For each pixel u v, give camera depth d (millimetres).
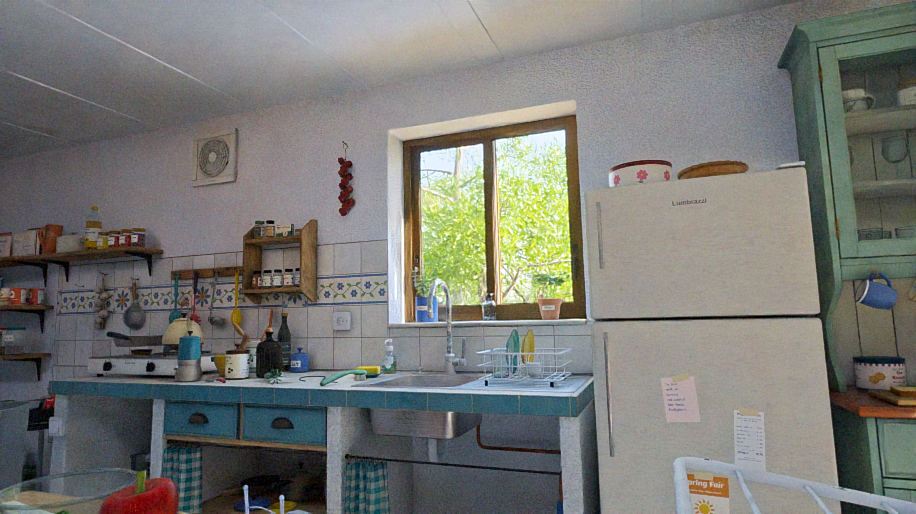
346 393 1890
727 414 1461
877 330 1855
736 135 2102
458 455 2371
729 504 1437
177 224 3125
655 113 2220
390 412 1945
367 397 1857
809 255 1430
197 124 3150
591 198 1653
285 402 1976
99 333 3247
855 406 1491
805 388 1403
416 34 2246
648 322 1559
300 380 2219
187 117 3090
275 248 2838
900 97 1793
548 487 2220
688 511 409
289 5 2020
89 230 3169
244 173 2982
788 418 1409
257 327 2826
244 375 2316
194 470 2177
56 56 2362
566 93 2366
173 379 2375
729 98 2123
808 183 1903
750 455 1431
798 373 1412
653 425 1524
